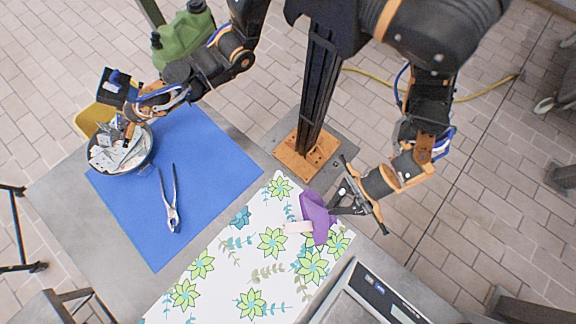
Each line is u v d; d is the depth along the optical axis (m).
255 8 0.418
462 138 1.523
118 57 1.754
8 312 1.144
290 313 0.527
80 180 0.637
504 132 1.542
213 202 0.617
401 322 0.478
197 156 0.665
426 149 0.370
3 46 1.793
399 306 0.501
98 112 1.004
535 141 1.520
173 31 1.333
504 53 1.799
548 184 1.400
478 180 1.419
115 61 1.739
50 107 1.588
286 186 0.635
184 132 0.692
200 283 0.548
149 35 1.838
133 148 0.623
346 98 1.630
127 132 0.532
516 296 1.189
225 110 1.587
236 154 0.668
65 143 1.489
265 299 0.537
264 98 1.625
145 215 0.603
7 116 1.560
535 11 1.983
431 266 1.241
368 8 0.285
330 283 0.550
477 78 1.706
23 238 1.275
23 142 1.490
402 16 0.266
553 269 1.236
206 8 1.446
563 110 1.376
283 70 1.716
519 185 1.408
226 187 0.632
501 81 1.671
